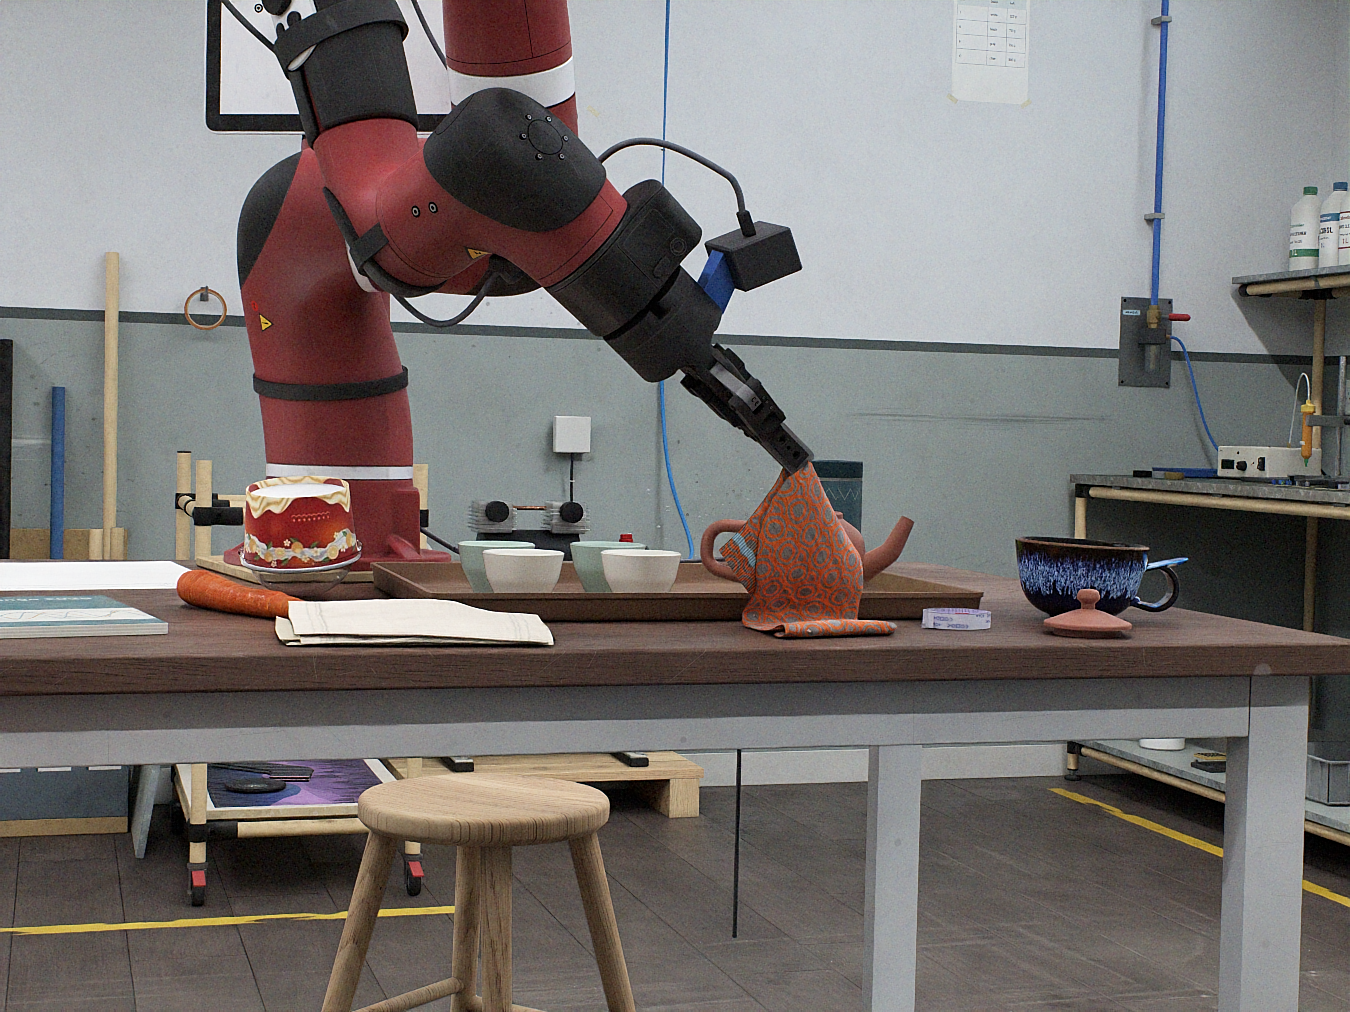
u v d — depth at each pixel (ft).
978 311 16.676
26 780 13.646
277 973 10.480
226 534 14.974
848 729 4.635
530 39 5.393
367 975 10.480
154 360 14.771
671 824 14.575
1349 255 16.069
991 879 13.059
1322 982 10.812
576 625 4.820
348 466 5.979
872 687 4.648
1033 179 16.770
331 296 5.841
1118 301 17.048
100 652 4.068
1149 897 12.671
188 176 14.786
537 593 4.855
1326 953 11.419
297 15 4.751
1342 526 17.357
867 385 16.415
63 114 14.516
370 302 6.012
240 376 14.955
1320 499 13.509
